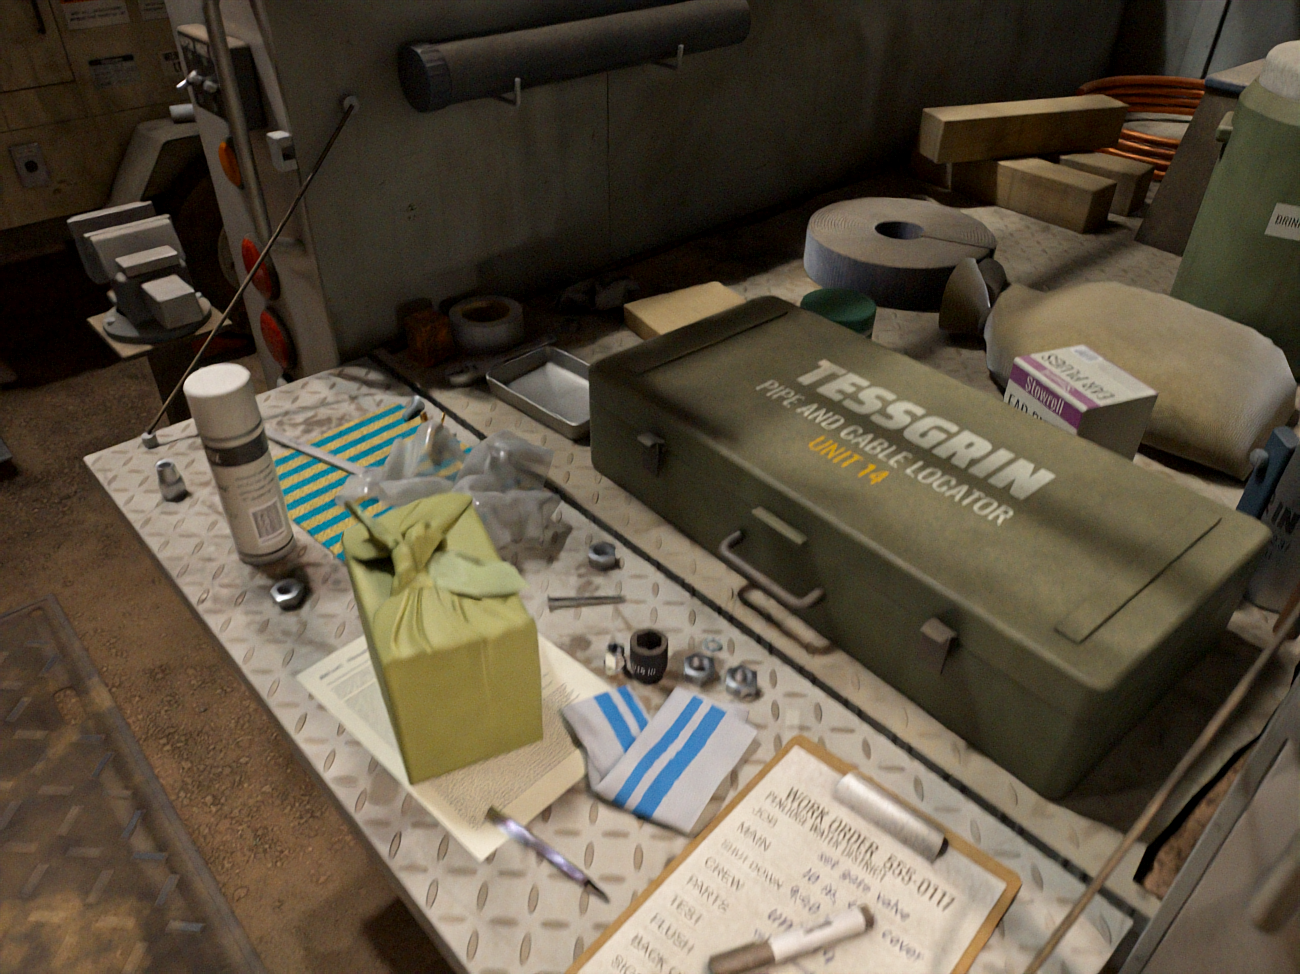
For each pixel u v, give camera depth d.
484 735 0.852
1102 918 0.772
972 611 0.841
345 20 1.261
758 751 0.902
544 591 1.075
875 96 2.092
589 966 0.733
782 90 1.885
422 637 0.782
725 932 0.756
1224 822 0.624
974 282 1.501
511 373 1.434
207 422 0.988
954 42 2.199
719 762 0.877
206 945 1.612
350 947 1.616
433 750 0.840
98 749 1.931
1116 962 0.822
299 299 1.511
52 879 1.705
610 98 1.611
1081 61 2.638
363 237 1.420
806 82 1.921
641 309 1.552
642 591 1.076
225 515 1.075
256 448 1.027
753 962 0.722
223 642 1.009
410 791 0.863
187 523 1.167
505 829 0.825
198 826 1.798
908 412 1.098
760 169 1.946
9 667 2.105
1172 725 0.930
